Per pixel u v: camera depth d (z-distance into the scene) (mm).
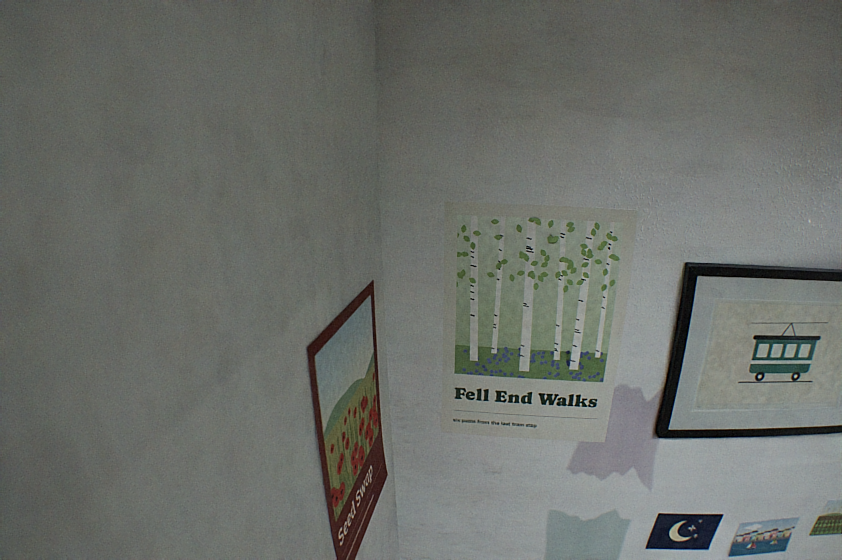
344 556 615
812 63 586
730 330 723
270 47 392
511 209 742
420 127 730
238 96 351
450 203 755
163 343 281
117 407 239
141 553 246
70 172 202
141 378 260
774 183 654
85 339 217
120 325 243
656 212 705
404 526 980
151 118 258
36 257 185
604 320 768
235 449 365
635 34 632
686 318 722
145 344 264
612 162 695
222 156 338
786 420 747
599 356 788
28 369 180
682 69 634
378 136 745
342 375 616
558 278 761
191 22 282
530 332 796
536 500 902
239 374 373
